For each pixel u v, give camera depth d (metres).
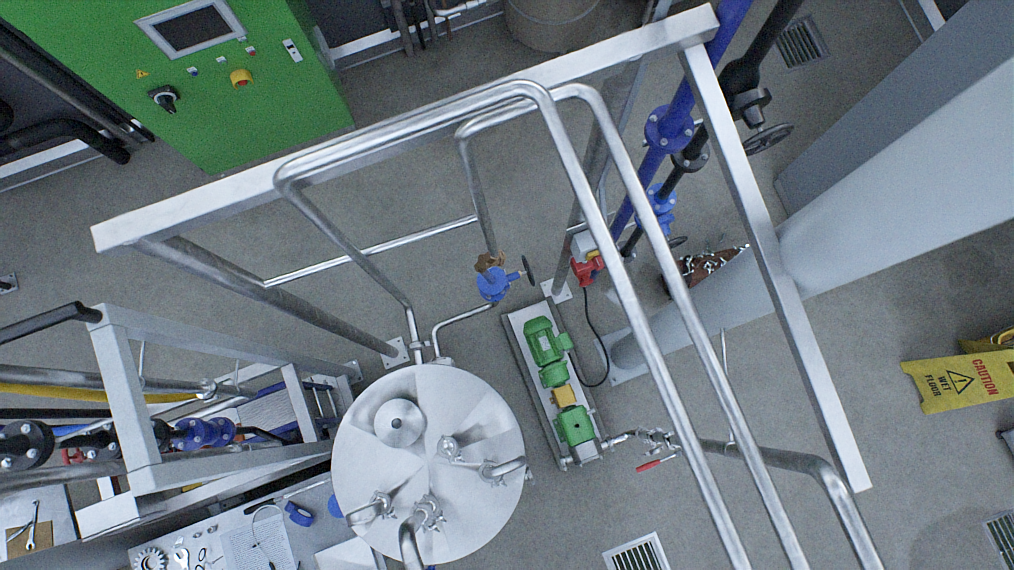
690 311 1.054
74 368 3.570
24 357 3.584
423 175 3.744
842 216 1.001
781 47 3.872
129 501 2.292
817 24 3.883
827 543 3.368
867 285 3.603
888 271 3.616
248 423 2.669
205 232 3.698
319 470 3.460
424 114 1.033
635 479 3.435
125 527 2.362
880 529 3.378
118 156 3.689
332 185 3.739
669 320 2.159
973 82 2.165
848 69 3.831
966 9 2.090
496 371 3.542
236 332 3.595
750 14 3.900
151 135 3.788
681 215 3.685
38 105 3.286
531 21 3.265
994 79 0.693
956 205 0.786
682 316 1.062
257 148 3.318
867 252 1.000
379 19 3.636
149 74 2.518
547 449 3.467
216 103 2.844
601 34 3.887
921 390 3.446
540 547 3.380
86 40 2.245
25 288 3.652
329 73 3.041
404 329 3.588
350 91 3.840
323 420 2.905
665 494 3.420
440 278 3.636
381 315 3.603
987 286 3.595
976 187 0.742
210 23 2.374
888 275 3.612
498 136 3.781
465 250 3.663
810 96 3.803
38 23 2.106
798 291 1.284
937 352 3.535
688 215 3.685
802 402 3.496
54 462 3.483
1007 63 0.687
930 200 0.813
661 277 3.597
